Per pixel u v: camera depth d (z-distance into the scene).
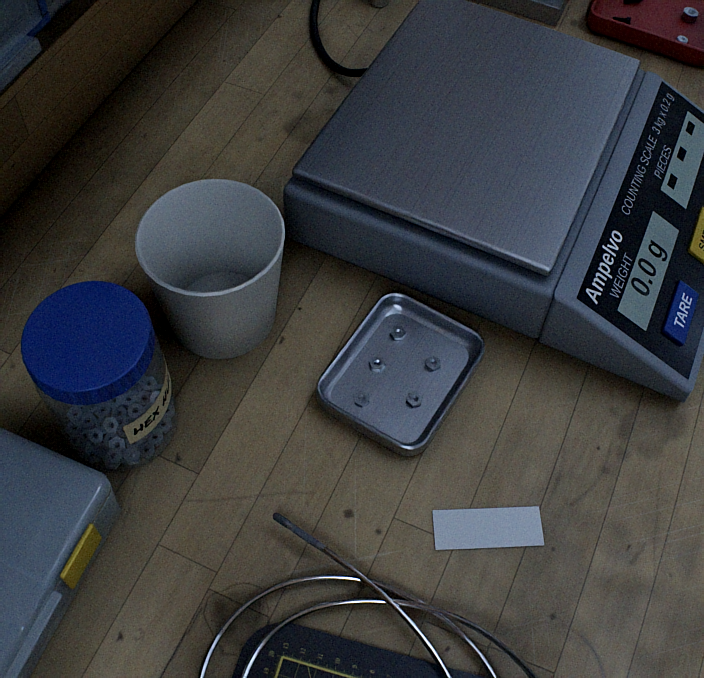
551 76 0.628
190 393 0.558
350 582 0.494
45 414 0.546
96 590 0.485
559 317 0.545
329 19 0.773
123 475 0.525
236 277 0.605
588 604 0.490
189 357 0.573
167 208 0.543
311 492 0.524
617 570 0.501
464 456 0.540
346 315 0.595
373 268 0.597
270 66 0.734
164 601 0.484
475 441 0.546
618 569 0.502
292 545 0.505
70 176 0.659
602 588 0.495
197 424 0.546
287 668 0.463
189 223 0.564
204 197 0.553
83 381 0.445
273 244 0.552
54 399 0.454
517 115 0.603
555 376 0.574
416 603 0.478
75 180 0.657
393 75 0.622
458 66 0.630
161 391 0.494
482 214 0.551
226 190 0.550
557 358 0.581
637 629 0.482
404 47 0.640
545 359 0.581
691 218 0.603
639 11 0.793
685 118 0.644
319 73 0.731
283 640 0.472
